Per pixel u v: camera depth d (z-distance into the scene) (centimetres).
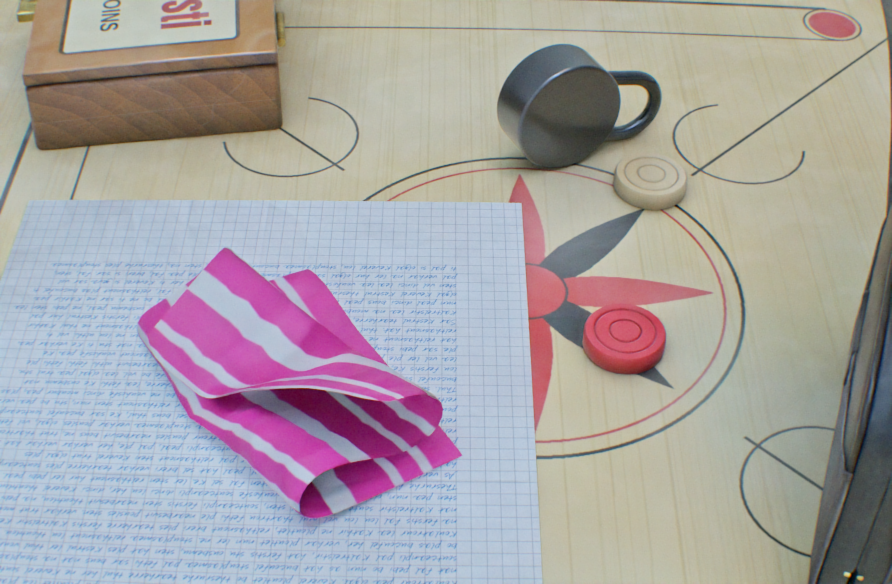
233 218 56.8
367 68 65.1
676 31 68.1
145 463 47.0
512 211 57.3
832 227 57.0
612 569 44.1
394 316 52.6
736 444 48.1
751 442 48.1
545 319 52.6
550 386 50.1
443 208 57.4
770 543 44.8
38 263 54.6
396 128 61.6
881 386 37.0
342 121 61.9
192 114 60.1
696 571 44.0
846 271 54.9
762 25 68.8
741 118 62.7
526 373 50.5
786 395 49.8
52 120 59.2
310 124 61.7
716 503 46.1
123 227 56.3
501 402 49.4
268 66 59.2
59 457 47.1
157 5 61.5
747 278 54.5
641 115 60.9
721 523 45.5
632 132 60.8
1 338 51.4
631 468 47.2
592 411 49.2
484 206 57.5
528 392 49.8
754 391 50.0
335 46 66.6
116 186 58.4
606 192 58.4
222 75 59.0
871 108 63.6
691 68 65.7
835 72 65.8
